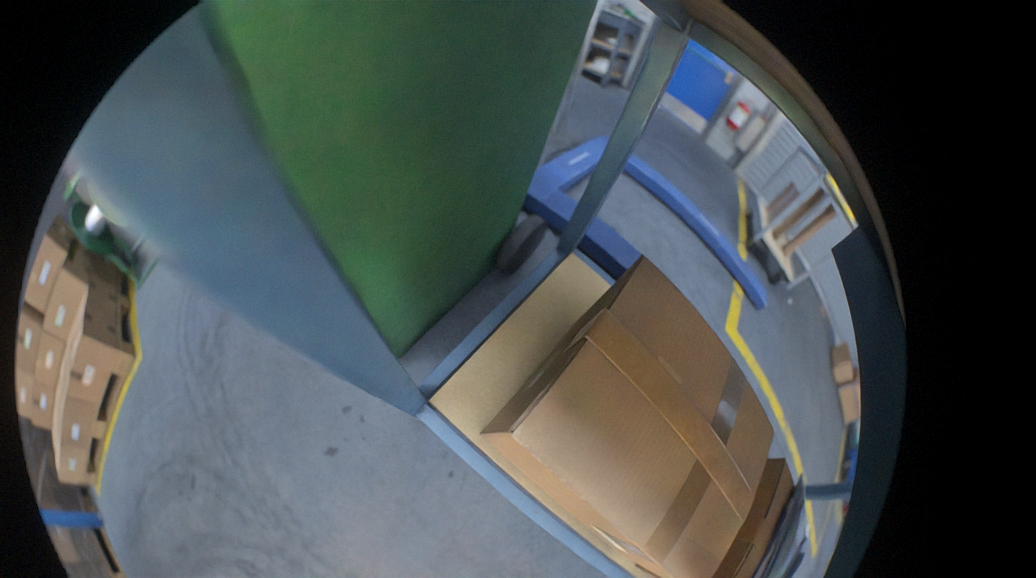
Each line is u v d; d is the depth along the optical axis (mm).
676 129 1388
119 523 454
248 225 54
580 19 129
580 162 900
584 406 251
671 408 251
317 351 128
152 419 649
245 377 719
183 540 539
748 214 1085
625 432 245
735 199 1164
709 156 1329
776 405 753
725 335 823
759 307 848
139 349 718
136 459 589
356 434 696
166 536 524
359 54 99
